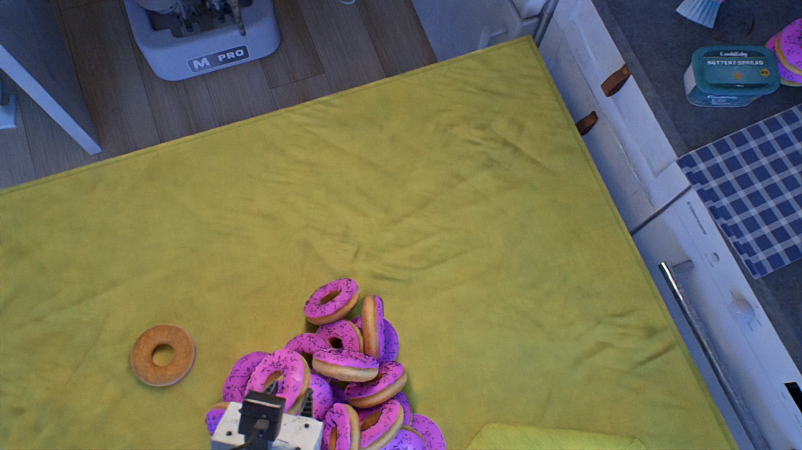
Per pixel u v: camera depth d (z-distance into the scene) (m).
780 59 1.088
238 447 0.634
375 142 1.257
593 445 1.069
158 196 1.206
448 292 1.166
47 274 1.152
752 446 1.240
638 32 1.156
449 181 1.236
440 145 1.260
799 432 1.096
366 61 2.167
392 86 1.298
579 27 1.347
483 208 1.220
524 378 1.121
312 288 1.159
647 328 1.157
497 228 1.208
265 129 1.258
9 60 1.534
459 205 1.221
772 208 1.049
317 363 0.962
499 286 1.173
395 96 1.291
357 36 2.197
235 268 1.167
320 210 1.208
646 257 1.378
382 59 2.172
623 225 1.219
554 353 1.137
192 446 1.068
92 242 1.173
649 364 1.137
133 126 2.060
